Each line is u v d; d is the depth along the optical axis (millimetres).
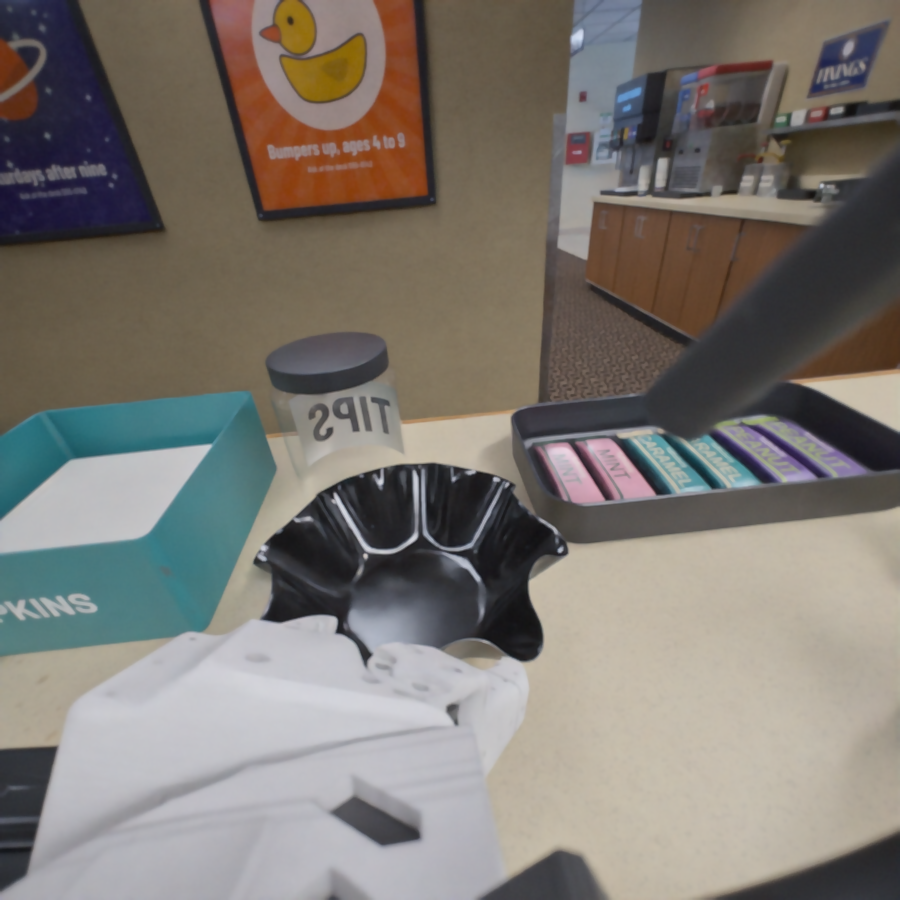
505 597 259
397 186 1533
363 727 68
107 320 1723
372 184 1525
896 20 2094
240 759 67
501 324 1844
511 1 1302
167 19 1272
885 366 2227
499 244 1671
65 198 1485
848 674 232
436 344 1873
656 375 2692
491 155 1511
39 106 1350
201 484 296
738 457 388
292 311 1754
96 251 1588
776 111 2806
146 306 1704
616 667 246
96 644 281
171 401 400
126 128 1394
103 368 1828
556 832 187
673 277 3000
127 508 335
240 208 1546
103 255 1597
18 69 1301
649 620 269
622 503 299
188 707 67
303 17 1282
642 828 186
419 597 295
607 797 196
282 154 1460
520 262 1712
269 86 1362
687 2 3527
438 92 1407
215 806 53
